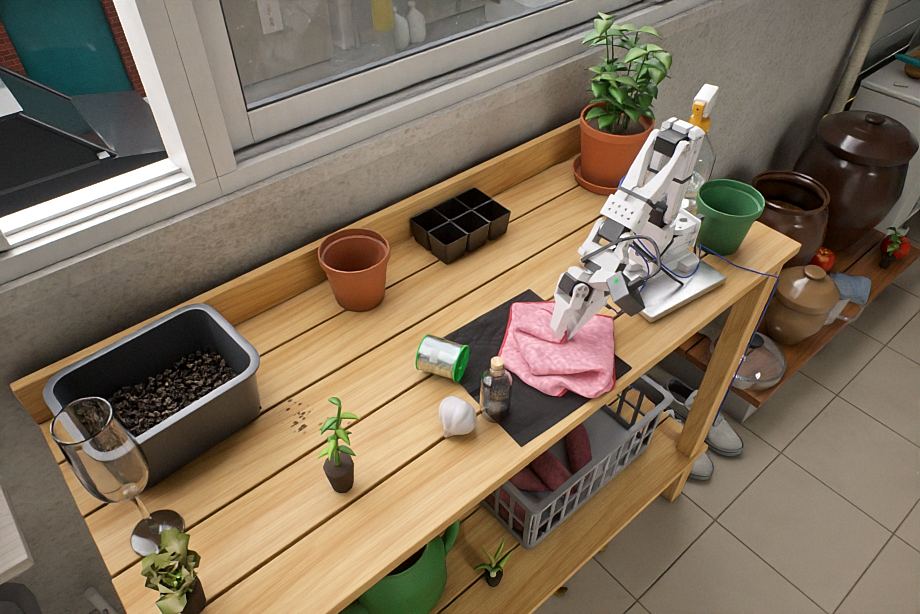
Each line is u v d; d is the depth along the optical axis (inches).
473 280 41.30
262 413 34.16
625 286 32.13
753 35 63.20
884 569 60.21
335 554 28.59
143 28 28.55
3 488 31.20
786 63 71.41
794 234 70.16
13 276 30.58
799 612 57.47
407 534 29.25
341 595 27.33
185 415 29.05
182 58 30.25
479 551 53.22
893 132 73.38
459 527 54.69
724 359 50.64
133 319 35.34
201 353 35.25
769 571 60.06
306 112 37.78
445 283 41.10
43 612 42.79
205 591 27.44
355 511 30.04
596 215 46.19
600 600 58.18
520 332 36.78
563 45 46.96
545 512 55.19
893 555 61.16
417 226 42.59
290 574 27.96
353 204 41.24
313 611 26.87
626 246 34.02
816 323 67.66
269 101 36.11
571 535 54.21
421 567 45.96
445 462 31.89
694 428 57.05
